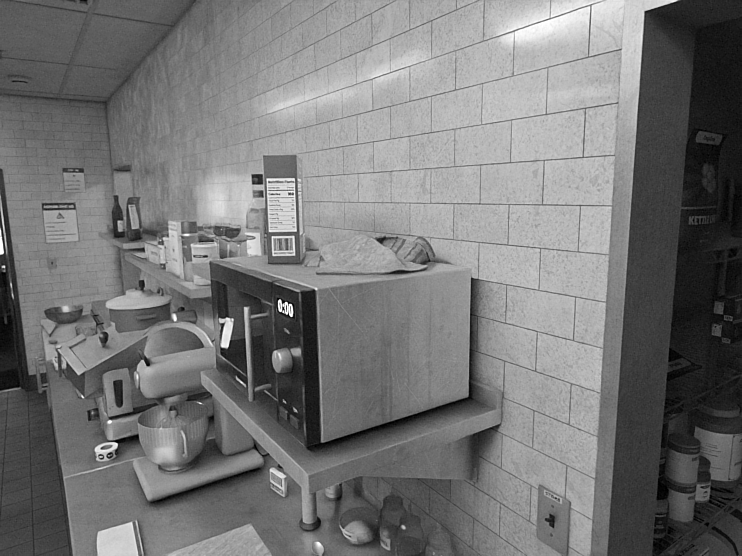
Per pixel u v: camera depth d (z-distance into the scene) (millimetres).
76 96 4731
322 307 862
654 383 910
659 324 893
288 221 1128
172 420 1798
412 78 1199
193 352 1703
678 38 811
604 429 875
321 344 871
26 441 3952
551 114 901
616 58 796
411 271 990
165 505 1568
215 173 2466
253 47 1940
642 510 946
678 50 815
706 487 1451
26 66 3623
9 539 2823
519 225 984
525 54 933
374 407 951
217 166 2430
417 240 1121
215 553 1353
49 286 4956
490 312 1070
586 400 901
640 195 808
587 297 879
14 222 4738
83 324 3803
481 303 1089
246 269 1078
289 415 923
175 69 2858
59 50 3238
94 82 4160
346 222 1511
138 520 1498
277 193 1117
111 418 1920
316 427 888
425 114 1175
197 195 2754
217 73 2299
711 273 2236
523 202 971
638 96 771
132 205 3294
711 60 2003
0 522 2971
